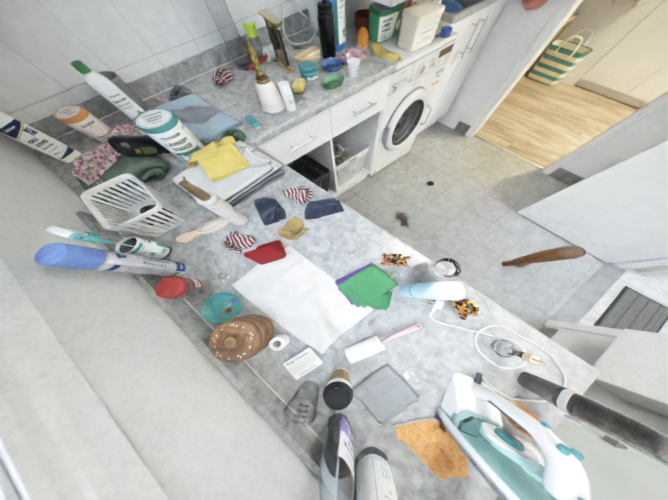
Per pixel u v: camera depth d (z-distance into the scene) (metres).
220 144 0.679
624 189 1.028
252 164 0.614
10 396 0.196
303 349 0.472
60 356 0.247
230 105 0.763
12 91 0.604
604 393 0.797
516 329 0.475
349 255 0.548
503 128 1.865
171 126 0.539
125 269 0.402
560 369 0.442
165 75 0.767
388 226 1.556
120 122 0.747
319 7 0.690
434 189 1.659
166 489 0.219
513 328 0.476
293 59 0.849
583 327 1.090
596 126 1.845
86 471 0.187
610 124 1.848
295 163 1.494
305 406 0.414
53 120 0.689
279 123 0.724
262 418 0.383
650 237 1.117
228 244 0.562
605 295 1.343
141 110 0.681
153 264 0.451
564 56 1.817
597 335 1.014
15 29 0.534
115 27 0.623
